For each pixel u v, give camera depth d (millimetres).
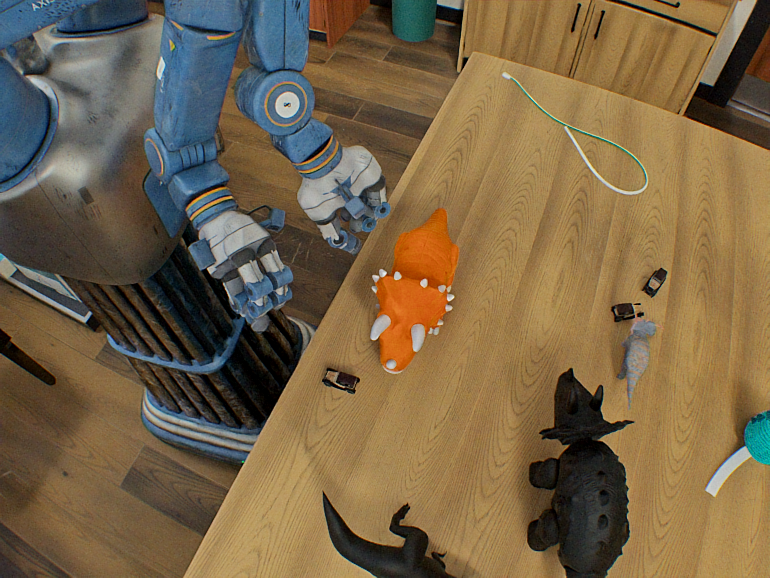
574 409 665
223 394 1198
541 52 2249
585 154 1073
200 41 433
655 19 1881
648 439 757
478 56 1252
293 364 1471
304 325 1564
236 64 2593
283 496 723
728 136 1119
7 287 1893
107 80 605
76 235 618
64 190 561
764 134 2352
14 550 1380
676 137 1109
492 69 1224
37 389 1671
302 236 2003
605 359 830
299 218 2049
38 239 641
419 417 785
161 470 1540
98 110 582
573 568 584
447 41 2678
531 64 2323
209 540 689
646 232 965
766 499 695
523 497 719
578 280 909
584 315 873
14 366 1715
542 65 2302
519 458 749
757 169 1064
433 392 805
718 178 1045
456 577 626
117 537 1426
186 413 1367
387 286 738
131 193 629
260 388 1334
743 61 2188
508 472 739
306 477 738
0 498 1464
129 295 848
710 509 695
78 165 559
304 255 1957
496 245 949
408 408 792
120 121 595
